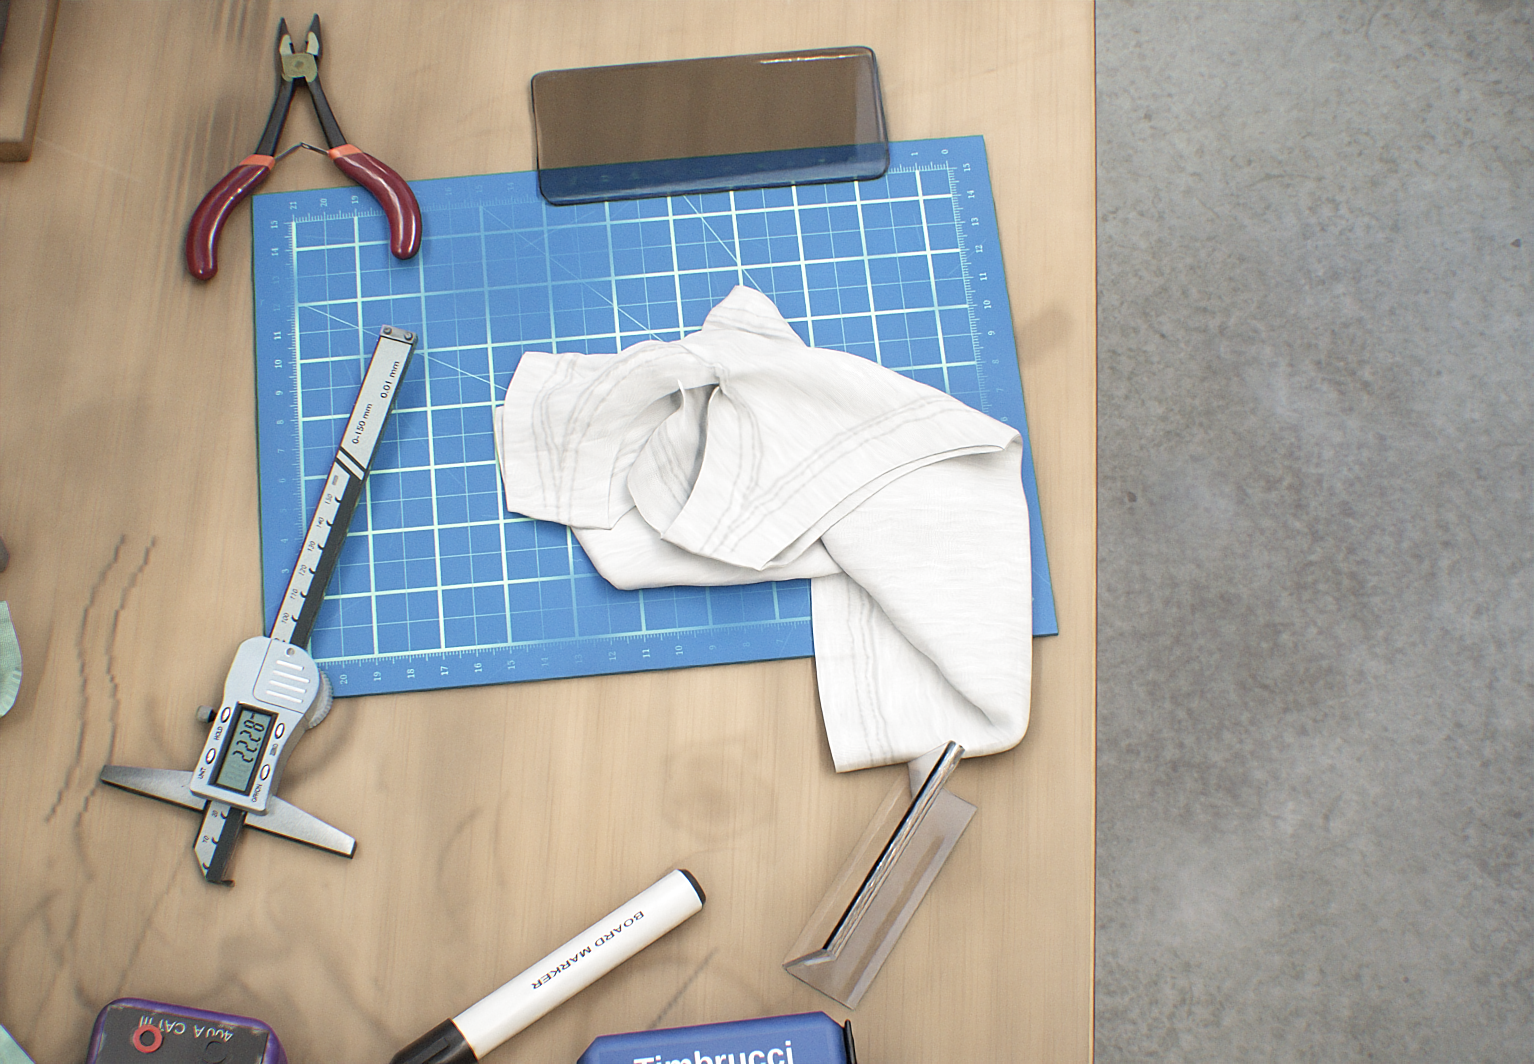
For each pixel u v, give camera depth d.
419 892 1.116
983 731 1.136
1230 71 2.335
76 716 1.142
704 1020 1.098
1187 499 2.183
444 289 1.217
